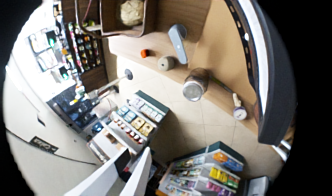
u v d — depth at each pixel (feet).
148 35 1.345
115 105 12.326
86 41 4.837
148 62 1.711
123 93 9.190
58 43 6.374
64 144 7.541
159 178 17.766
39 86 6.551
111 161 0.254
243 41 0.615
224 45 0.808
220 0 0.476
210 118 4.641
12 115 1.647
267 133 0.228
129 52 1.831
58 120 10.785
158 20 1.086
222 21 0.642
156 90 6.060
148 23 0.982
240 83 0.914
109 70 8.259
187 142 7.433
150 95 6.751
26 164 1.302
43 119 5.929
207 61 1.073
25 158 1.452
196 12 0.749
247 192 3.475
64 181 3.193
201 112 4.830
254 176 3.910
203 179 3.812
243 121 1.122
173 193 5.839
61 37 3.873
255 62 0.437
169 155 12.161
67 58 5.250
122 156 0.298
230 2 0.418
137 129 5.069
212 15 0.665
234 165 3.747
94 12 3.999
